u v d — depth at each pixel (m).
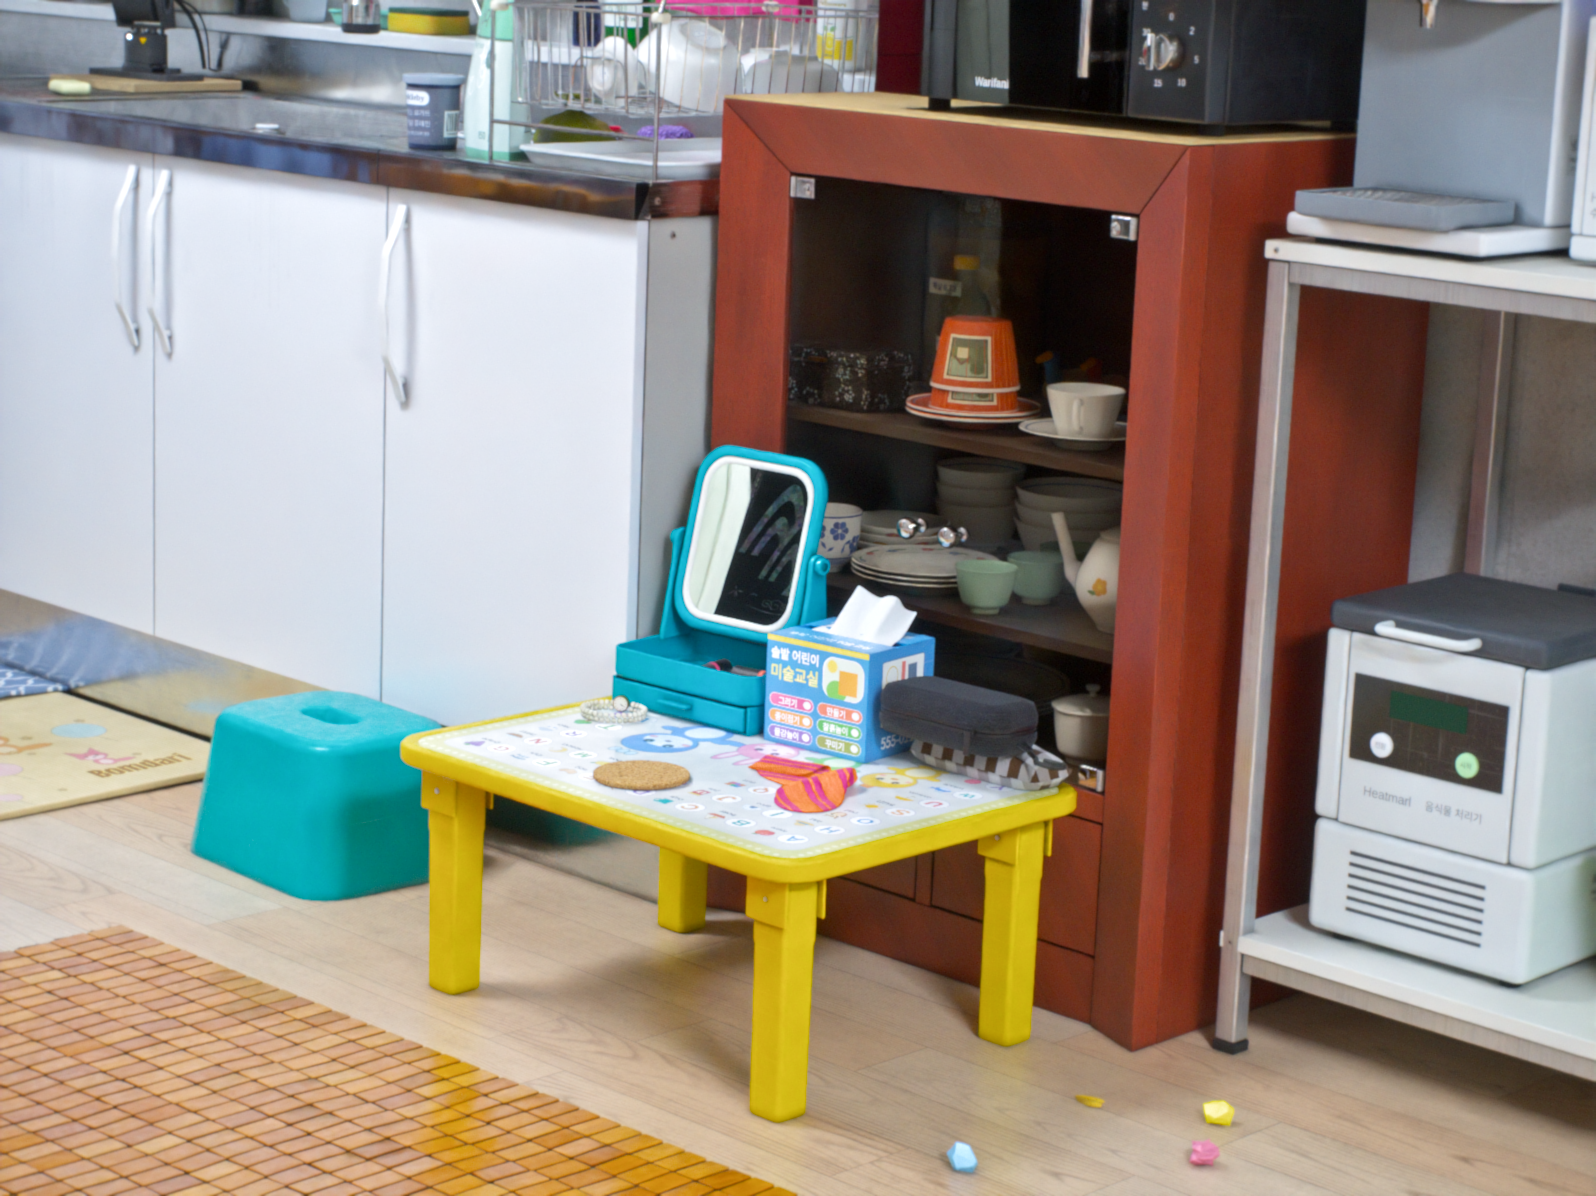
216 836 3.994
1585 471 3.597
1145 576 3.388
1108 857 3.487
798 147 3.664
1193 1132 3.250
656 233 3.708
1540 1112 3.342
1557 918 3.310
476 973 3.576
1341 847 3.407
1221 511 3.414
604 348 3.750
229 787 3.975
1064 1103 3.314
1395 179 3.326
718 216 3.773
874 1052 3.438
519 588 3.905
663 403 3.762
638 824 3.261
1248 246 3.367
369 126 4.711
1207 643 3.436
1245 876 3.433
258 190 4.161
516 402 3.867
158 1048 3.350
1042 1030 3.525
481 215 3.869
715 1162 3.111
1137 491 3.393
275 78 4.937
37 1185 2.992
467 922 3.553
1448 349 3.699
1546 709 3.225
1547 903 3.289
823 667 3.522
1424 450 3.738
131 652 4.604
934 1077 3.372
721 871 3.887
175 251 4.300
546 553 3.864
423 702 4.058
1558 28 3.177
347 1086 3.267
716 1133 3.197
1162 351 3.334
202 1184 3.014
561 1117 3.207
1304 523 3.524
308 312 4.121
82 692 4.702
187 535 4.360
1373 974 3.339
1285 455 3.352
